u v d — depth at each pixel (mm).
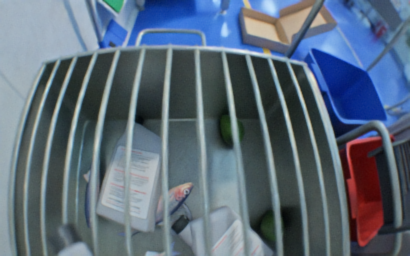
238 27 1006
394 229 132
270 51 968
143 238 351
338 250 203
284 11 988
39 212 185
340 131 452
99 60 253
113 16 615
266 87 388
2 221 86
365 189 539
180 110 451
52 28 240
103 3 440
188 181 430
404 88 2013
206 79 348
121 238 337
